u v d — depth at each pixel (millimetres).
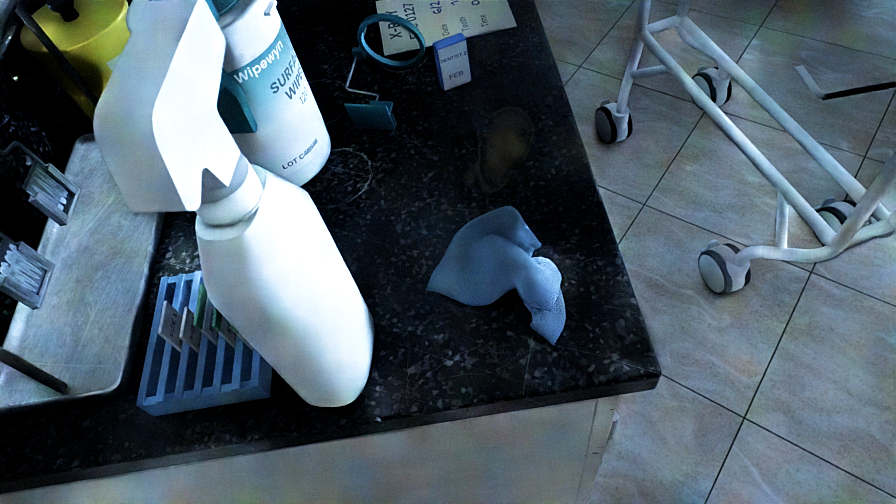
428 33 656
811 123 1602
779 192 1180
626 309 438
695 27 1468
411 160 553
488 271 453
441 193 525
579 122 1721
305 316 327
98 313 498
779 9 1877
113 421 444
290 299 309
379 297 473
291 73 483
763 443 1169
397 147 565
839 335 1269
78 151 612
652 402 1242
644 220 1500
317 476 512
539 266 423
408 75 622
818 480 1120
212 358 447
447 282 469
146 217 553
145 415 443
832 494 1104
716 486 1137
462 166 540
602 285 452
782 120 1271
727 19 1884
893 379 1204
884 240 1379
